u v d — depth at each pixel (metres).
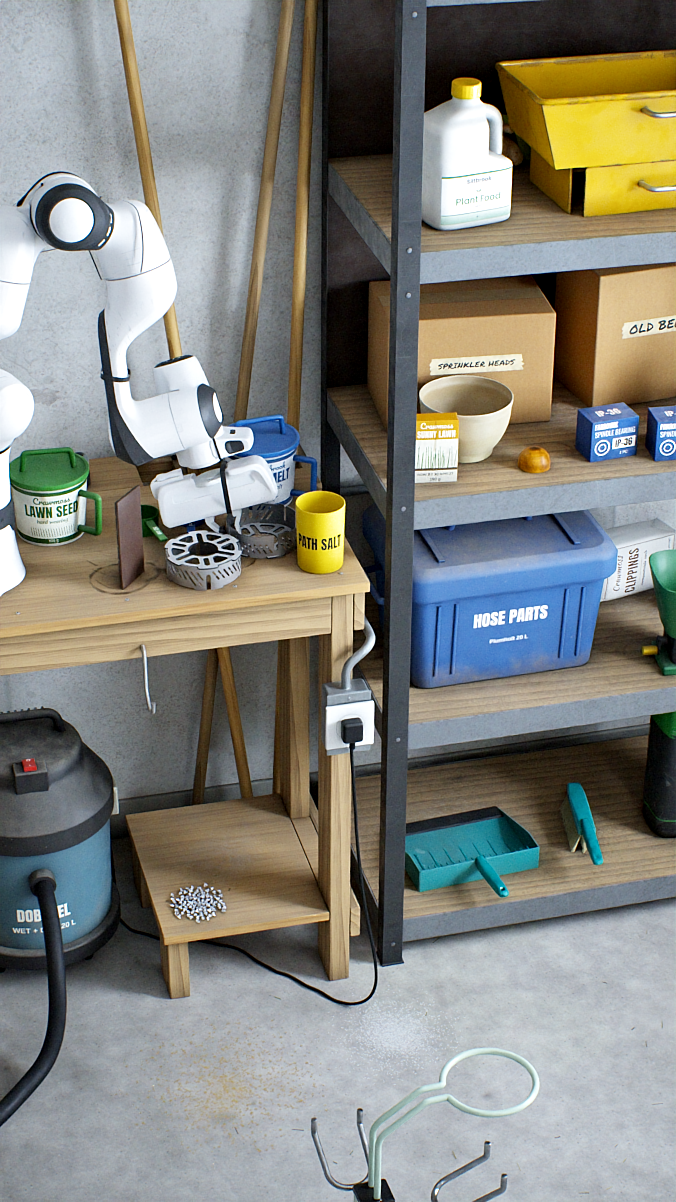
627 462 3.959
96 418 4.179
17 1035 4.111
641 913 4.443
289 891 4.226
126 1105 3.957
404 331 3.658
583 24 3.982
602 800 4.598
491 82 3.992
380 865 4.213
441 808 4.570
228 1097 3.980
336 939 4.210
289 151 4.022
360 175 3.910
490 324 3.976
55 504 3.860
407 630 3.940
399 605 3.911
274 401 4.258
